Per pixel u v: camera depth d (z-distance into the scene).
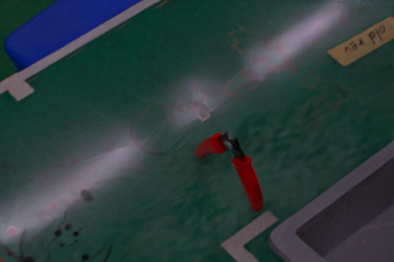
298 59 0.505
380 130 0.472
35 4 1.518
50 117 0.490
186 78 0.501
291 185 0.454
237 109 0.486
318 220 0.433
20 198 0.459
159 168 0.465
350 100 0.485
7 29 1.486
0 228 0.448
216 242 0.436
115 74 0.506
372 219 0.431
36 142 0.480
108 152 0.473
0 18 1.503
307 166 0.461
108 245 0.439
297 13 0.527
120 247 0.438
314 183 0.454
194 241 0.437
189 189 0.456
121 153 0.472
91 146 0.476
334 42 0.512
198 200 0.452
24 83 0.505
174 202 0.452
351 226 0.430
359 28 0.517
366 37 0.512
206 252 0.433
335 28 0.518
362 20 0.521
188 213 0.447
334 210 0.436
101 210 0.451
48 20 0.945
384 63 0.500
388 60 0.501
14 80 0.507
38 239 0.443
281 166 0.461
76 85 0.503
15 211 0.454
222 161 0.465
